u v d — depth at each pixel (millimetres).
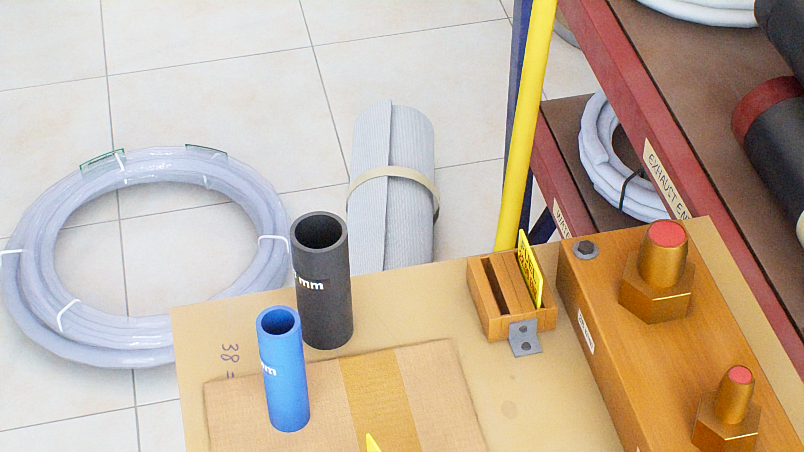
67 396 2088
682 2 1447
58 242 2340
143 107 2615
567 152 1799
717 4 1428
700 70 1403
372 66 2701
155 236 2348
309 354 1047
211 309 1084
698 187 1271
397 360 1037
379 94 2634
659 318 987
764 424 921
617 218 1704
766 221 1234
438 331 1063
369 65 2704
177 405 2071
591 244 1045
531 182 2005
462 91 2638
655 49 1431
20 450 2013
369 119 2345
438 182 2441
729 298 1085
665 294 972
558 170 1774
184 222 2373
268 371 936
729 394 864
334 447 977
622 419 964
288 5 2863
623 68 1409
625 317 995
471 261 1078
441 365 1032
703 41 1440
